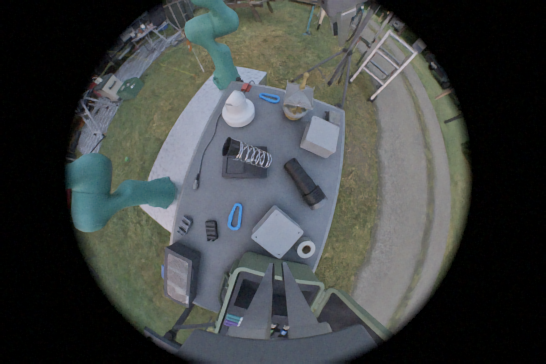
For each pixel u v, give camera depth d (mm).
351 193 898
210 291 241
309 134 272
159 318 572
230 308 167
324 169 310
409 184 935
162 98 1027
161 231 794
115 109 1018
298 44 1260
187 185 292
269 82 1072
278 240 231
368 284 742
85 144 899
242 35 1275
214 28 247
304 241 250
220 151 310
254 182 299
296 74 1112
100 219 140
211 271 254
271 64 1135
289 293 59
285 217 239
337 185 303
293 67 1134
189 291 198
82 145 893
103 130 951
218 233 274
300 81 1091
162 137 942
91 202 122
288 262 253
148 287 654
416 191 924
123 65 1295
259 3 996
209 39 282
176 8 847
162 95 1035
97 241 669
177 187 475
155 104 1014
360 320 90
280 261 249
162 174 482
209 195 290
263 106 337
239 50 1182
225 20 232
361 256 805
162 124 965
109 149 891
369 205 888
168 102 1004
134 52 1400
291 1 2065
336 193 299
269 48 1204
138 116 989
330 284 732
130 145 920
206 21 214
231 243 271
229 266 259
